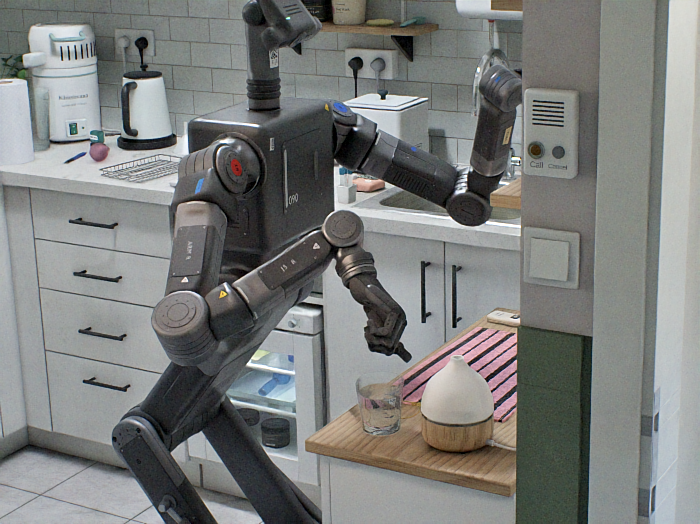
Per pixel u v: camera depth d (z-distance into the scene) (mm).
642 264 1842
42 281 4061
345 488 2272
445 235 3312
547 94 1834
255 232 2567
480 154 2771
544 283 1927
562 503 2004
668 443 1986
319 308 3631
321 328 3623
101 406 4074
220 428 3056
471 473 2136
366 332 2257
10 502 3986
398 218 3384
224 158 2434
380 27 3787
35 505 3963
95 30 4453
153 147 4211
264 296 2266
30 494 4032
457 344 2667
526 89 1873
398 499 2223
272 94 2621
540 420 1986
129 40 4382
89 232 3917
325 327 3613
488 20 3720
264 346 3678
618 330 1885
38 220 4005
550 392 1966
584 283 1905
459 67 3837
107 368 4021
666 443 1977
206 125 2555
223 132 2540
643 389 1901
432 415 2195
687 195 1914
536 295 1947
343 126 2806
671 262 1889
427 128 3858
